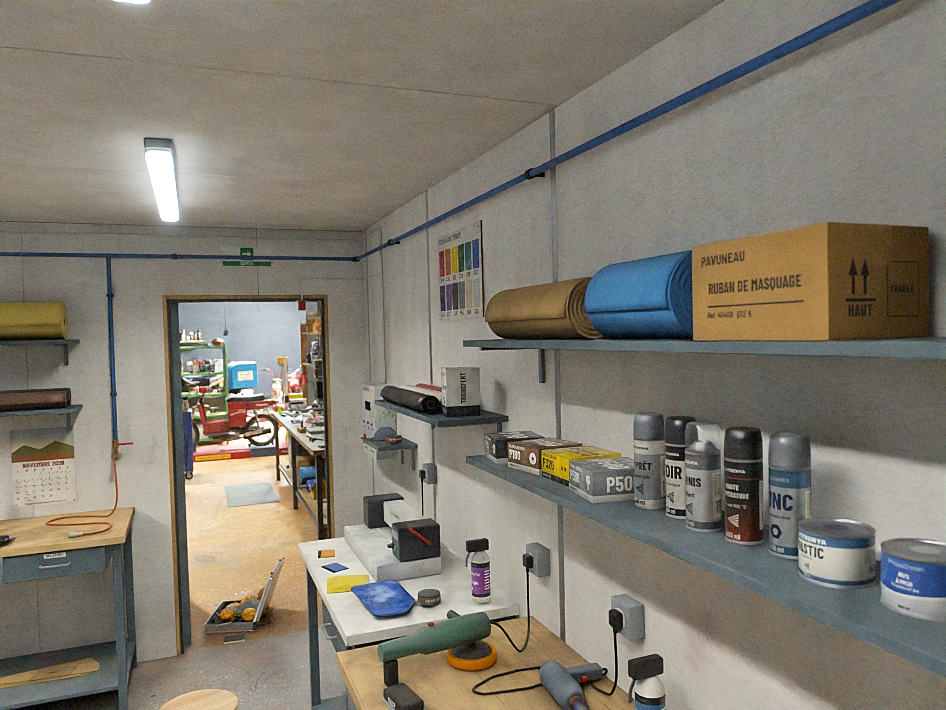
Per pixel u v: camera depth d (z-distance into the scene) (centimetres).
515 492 244.6
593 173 190.5
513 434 215.9
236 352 1759.9
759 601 139.0
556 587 218.7
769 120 132.4
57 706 357.9
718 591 150.0
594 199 190.5
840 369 119.7
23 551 327.2
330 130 226.4
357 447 450.4
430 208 319.6
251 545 630.0
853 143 115.8
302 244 435.1
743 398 141.3
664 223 162.8
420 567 274.2
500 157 246.5
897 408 110.2
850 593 100.2
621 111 177.2
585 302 156.7
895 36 108.2
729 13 141.0
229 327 1752.6
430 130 229.3
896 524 111.0
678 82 156.4
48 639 388.6
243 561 585.2
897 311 100.0
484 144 248.0
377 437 364.3
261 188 311.7
